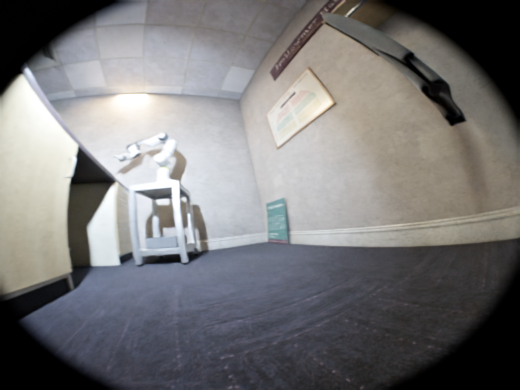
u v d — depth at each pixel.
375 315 0.247
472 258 0.292
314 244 1.376
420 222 0.648
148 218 1.745
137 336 0.233
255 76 2.090
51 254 0.384
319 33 0.890
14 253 0.213
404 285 0.334
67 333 0.164
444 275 0.290
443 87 0.237
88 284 0.554
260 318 0.335
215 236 1.964
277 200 1.908
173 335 0.257
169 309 0.397
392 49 0.237
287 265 0.842
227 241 1.977
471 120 0.352
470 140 0.387
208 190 2.094
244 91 2.503
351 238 1.040
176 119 2.204
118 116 1.884
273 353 0.193
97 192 1.170
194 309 0.403
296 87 1.357
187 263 1.101
